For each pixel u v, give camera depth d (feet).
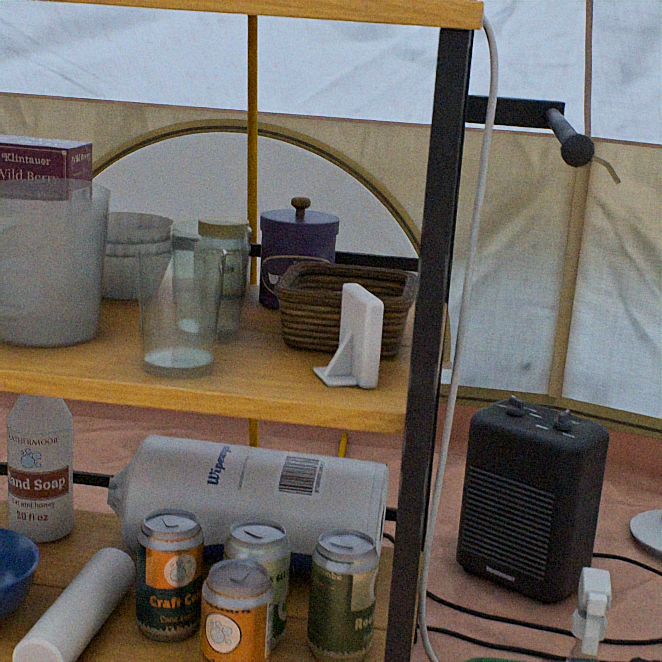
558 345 6.264
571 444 4.624
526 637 4.567
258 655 3.253
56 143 3.912
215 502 3.913
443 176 2.645
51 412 4.087
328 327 3.306
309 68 5.650
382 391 3.053
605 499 5.956
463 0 2.508
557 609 4.803
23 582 3.555
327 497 3.892
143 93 6.075
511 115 3.639
